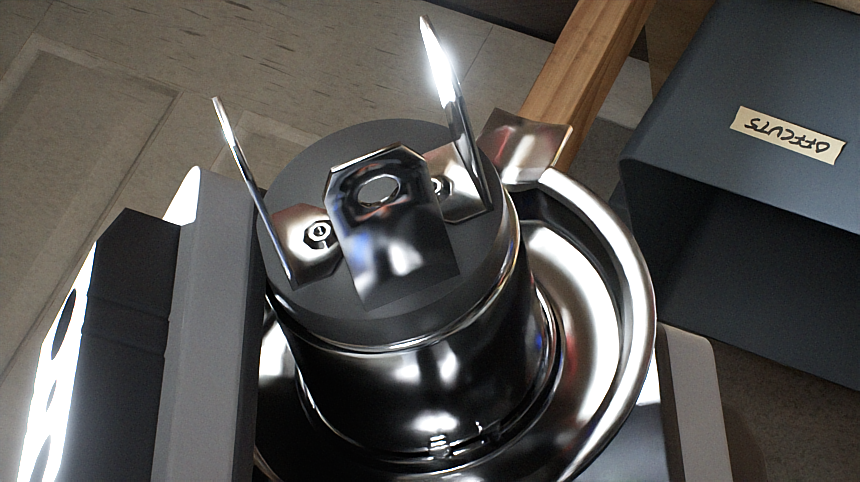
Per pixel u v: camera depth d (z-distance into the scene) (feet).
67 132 8.291
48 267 8.010
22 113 8.370
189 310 0.514
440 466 0.573
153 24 8.475
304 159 0.558
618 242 0.592
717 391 0.591
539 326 0.576
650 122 5.781
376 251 0.505
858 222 5.496
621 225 0.596
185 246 0.538
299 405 0.597
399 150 0.480
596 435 0.554
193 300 0.517
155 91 8.354
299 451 0.587
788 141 5.666
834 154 5.619
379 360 0.533
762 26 5.900
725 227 6.749
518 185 0.615
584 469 0.550
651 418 0.577
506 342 0.552
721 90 5.800
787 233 6.692
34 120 8.344
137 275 0.533
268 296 0.549
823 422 7.181
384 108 8.103
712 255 6.713
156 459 0.489
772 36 5.875
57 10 8.586
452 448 0.572
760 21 5.910
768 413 7.228
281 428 0.594
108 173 8.183
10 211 8.146
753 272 6.655
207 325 0.513
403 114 8.075
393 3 8.344
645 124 5.786
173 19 8.472
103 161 8.202
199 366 0.502
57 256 8.030
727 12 5.947
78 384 0.498
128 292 0.527
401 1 8.343
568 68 5.694
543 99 5.657
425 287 0.524
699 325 6.611
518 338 0.558
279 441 0.591
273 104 8.191
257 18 8.410
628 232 0.594
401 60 8.202
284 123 8.140
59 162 8.225
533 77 8.067
